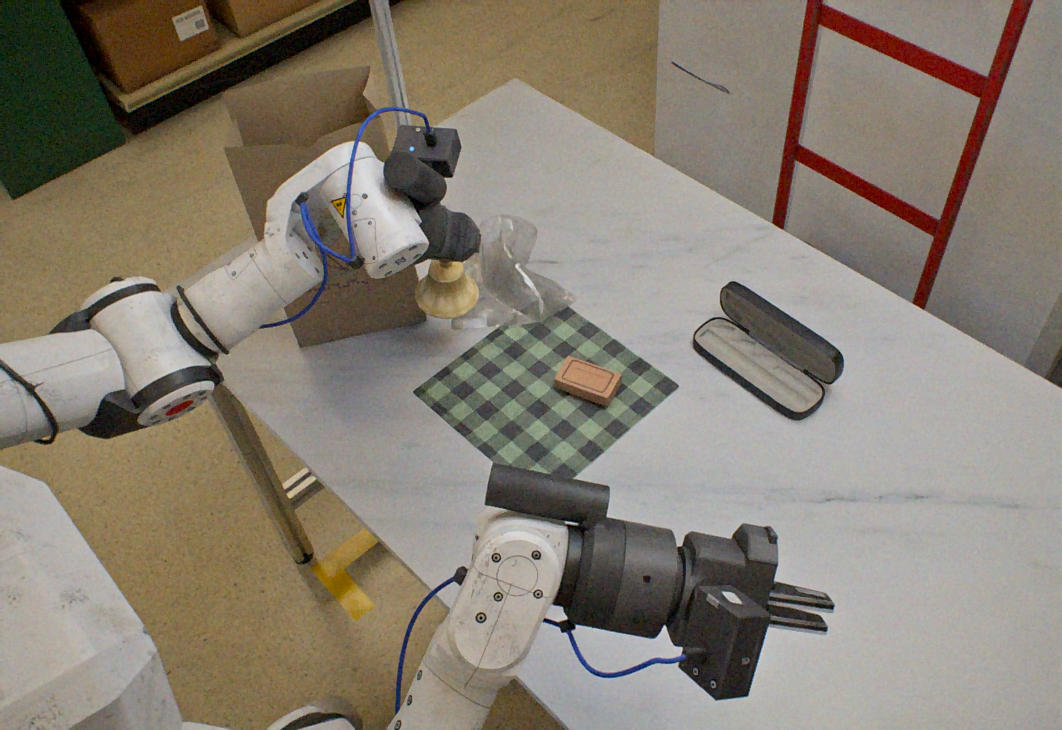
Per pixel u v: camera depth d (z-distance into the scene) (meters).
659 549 0.762
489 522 0.783
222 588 2.004
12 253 2.693
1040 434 1.207
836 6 1.856
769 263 1.421
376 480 1.224
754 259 1.428
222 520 2.107
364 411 1.295
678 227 1.480
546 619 0.788
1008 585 1.085
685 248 1.451
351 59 3.190
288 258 0.932
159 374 0.923
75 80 2.765
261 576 2.016
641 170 1.569
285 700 1.847
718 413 1.257
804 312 1.357
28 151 2.786
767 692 1.026
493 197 1.549
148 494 2.161
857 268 2.208
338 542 2.055
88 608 0.634
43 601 0.619
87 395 0.890
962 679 1.023
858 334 1.326
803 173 2.170
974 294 1.993
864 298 1.366
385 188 0.928
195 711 1.844
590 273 1.430
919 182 1.940
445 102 3.010
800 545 1.132
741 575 0.768
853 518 1.150
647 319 1.366
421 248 0.944
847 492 1.172
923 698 1.013
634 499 1.184
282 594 1.987
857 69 1.901
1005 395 1.248
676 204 1.513
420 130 1.092
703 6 2.181
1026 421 1.221
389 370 1.337
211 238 2.682
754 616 0.685
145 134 3.001
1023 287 1.891
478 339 1.362
